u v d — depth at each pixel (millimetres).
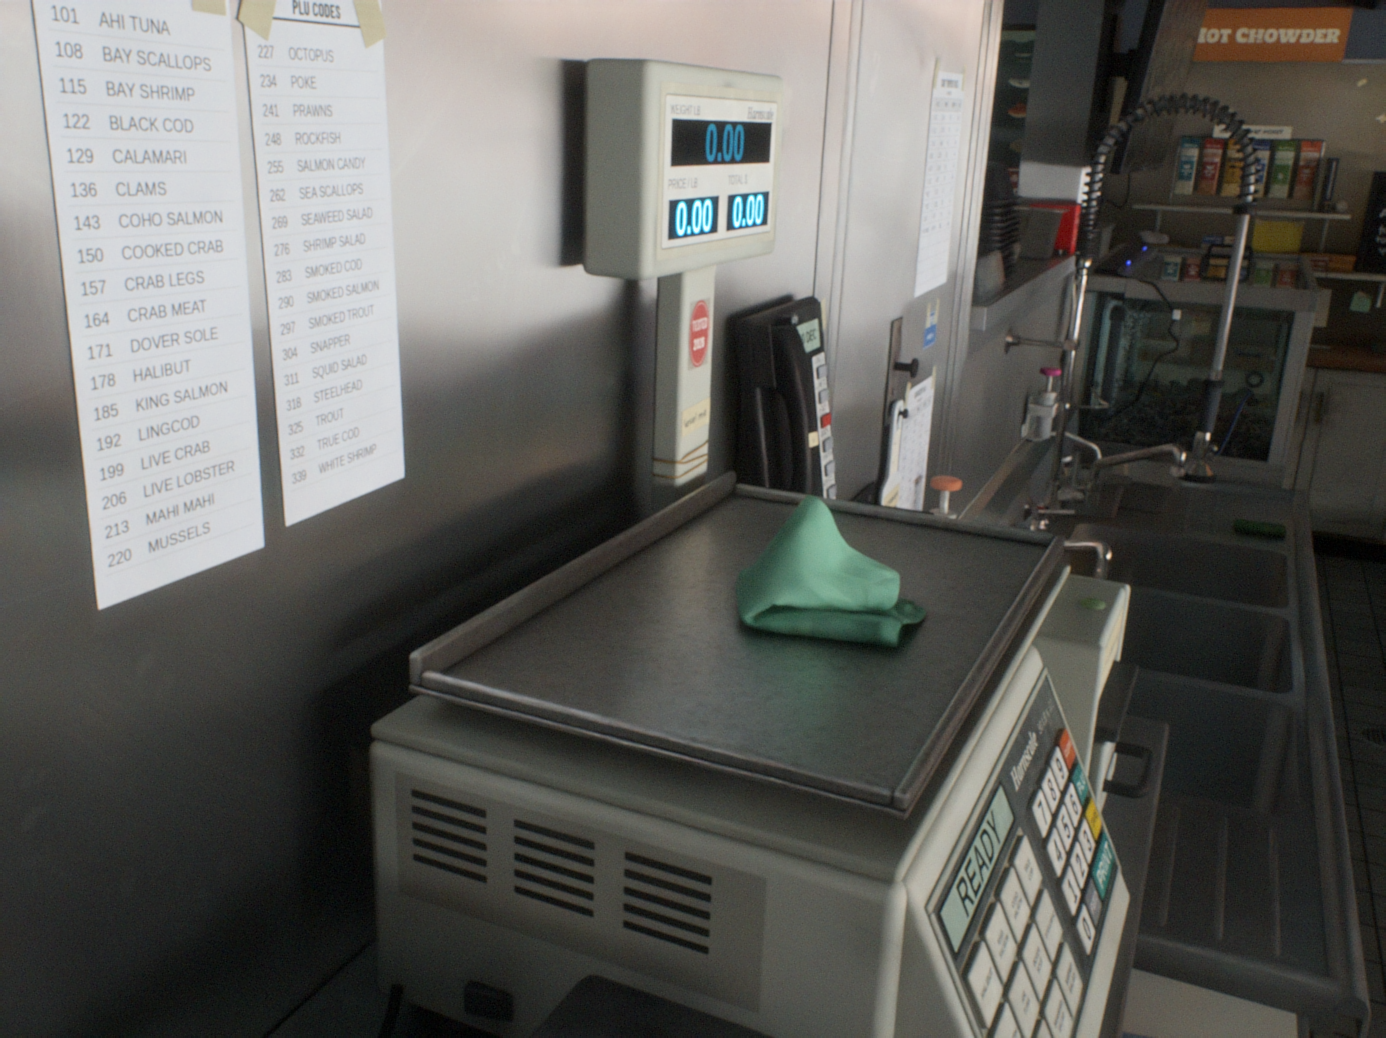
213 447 577
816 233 1338
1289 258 4265
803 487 1158
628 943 597
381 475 696
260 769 643
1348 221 5761
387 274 674
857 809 575
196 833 607
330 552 667
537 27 776
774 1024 573
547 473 873
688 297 911
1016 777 688
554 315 848
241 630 614
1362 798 3666
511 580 849
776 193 996
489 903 628
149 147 519
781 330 1133
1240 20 5707
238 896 643
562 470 892
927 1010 548
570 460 901
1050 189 3312
